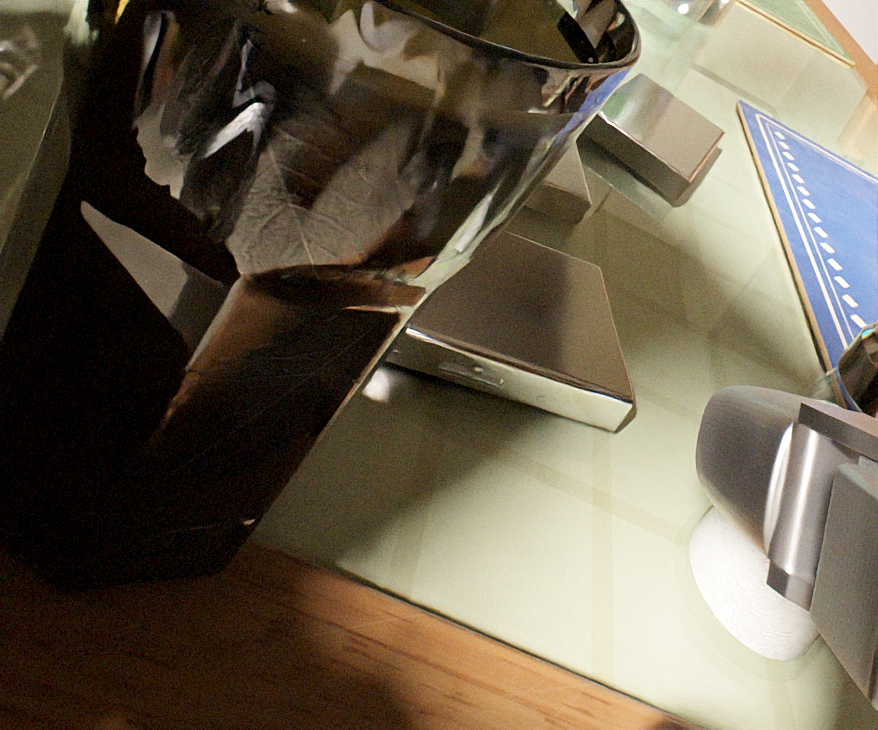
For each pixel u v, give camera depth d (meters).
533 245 0.293
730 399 0.155
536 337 0.252
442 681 0.168
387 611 0.174
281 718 0.149
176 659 0.148
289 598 0.167
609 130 0.424
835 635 0.106
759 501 0.137
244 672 0.152
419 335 0.229
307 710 0.152
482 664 0.175
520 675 0.178
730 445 0.148
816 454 0.135
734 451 0.146
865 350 0.205
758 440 0.142
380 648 0.168
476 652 0.177
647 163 0.420
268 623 0.161
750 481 0.140
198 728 0.142
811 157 0.582
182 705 0.143
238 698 0.148
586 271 0.296
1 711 0.131
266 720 0.148
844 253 0.463
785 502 0.134
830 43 1.016
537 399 0.243
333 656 0.162
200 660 0.150
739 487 0.142
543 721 0.172
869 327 0.212
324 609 0.168
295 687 0.154
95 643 0.144
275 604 0.164
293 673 0.156
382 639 0.169
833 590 0.110
